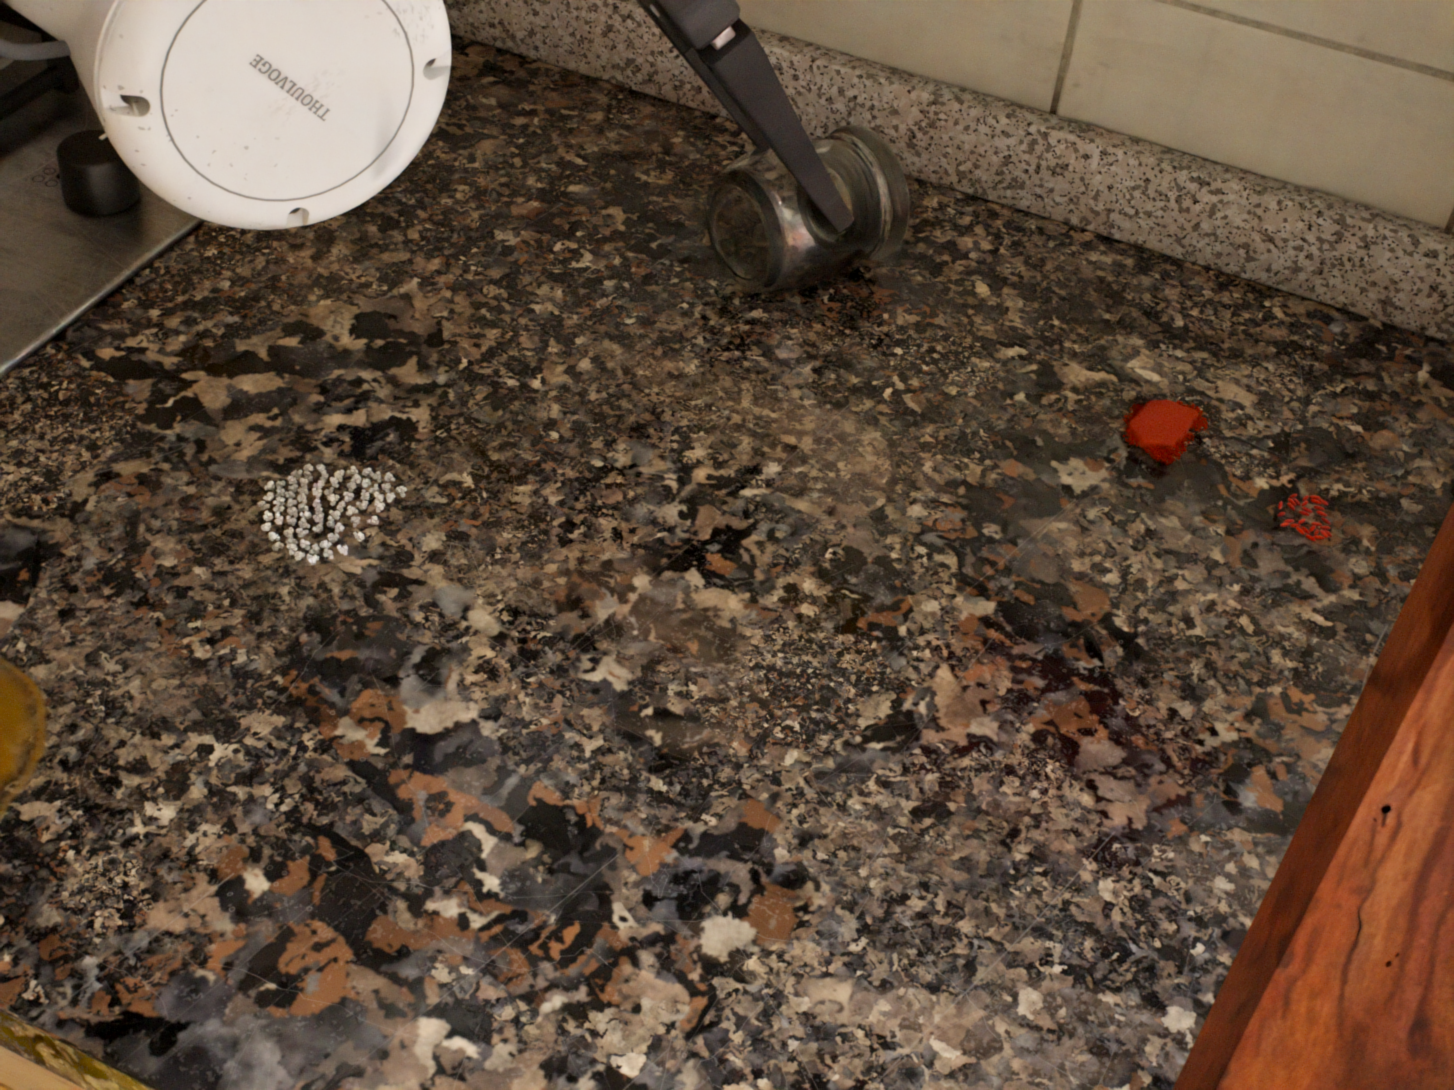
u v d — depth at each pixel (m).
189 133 0.478
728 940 0.594
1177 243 0.901
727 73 0.710
